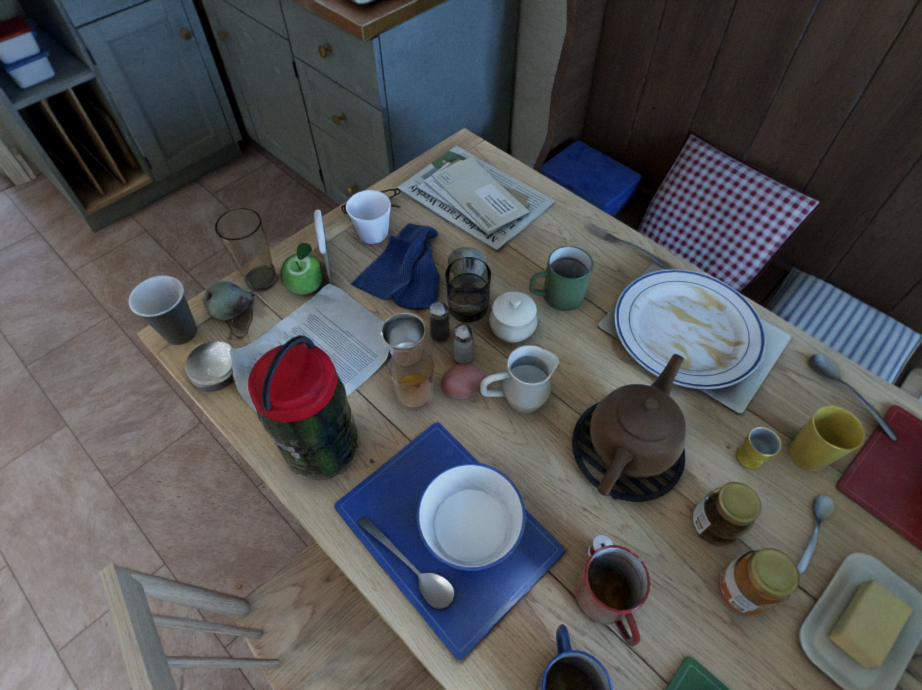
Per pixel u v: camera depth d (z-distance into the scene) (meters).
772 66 1.348
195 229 2.320
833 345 1.369
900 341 1.375
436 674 0.780
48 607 1.528
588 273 1.058
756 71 1.380
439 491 0.884
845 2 1.180
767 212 1.461
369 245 1.228
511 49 1.900
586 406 1.011
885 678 0.770
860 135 1.304
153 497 1.697
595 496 0.920
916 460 0.949
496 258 1.208
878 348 1.358
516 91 2.052
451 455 0.952
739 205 1.492
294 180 2.489
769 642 0.803
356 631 1.085
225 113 2.347
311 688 1.033
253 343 1.083
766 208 1.463
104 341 2.011
